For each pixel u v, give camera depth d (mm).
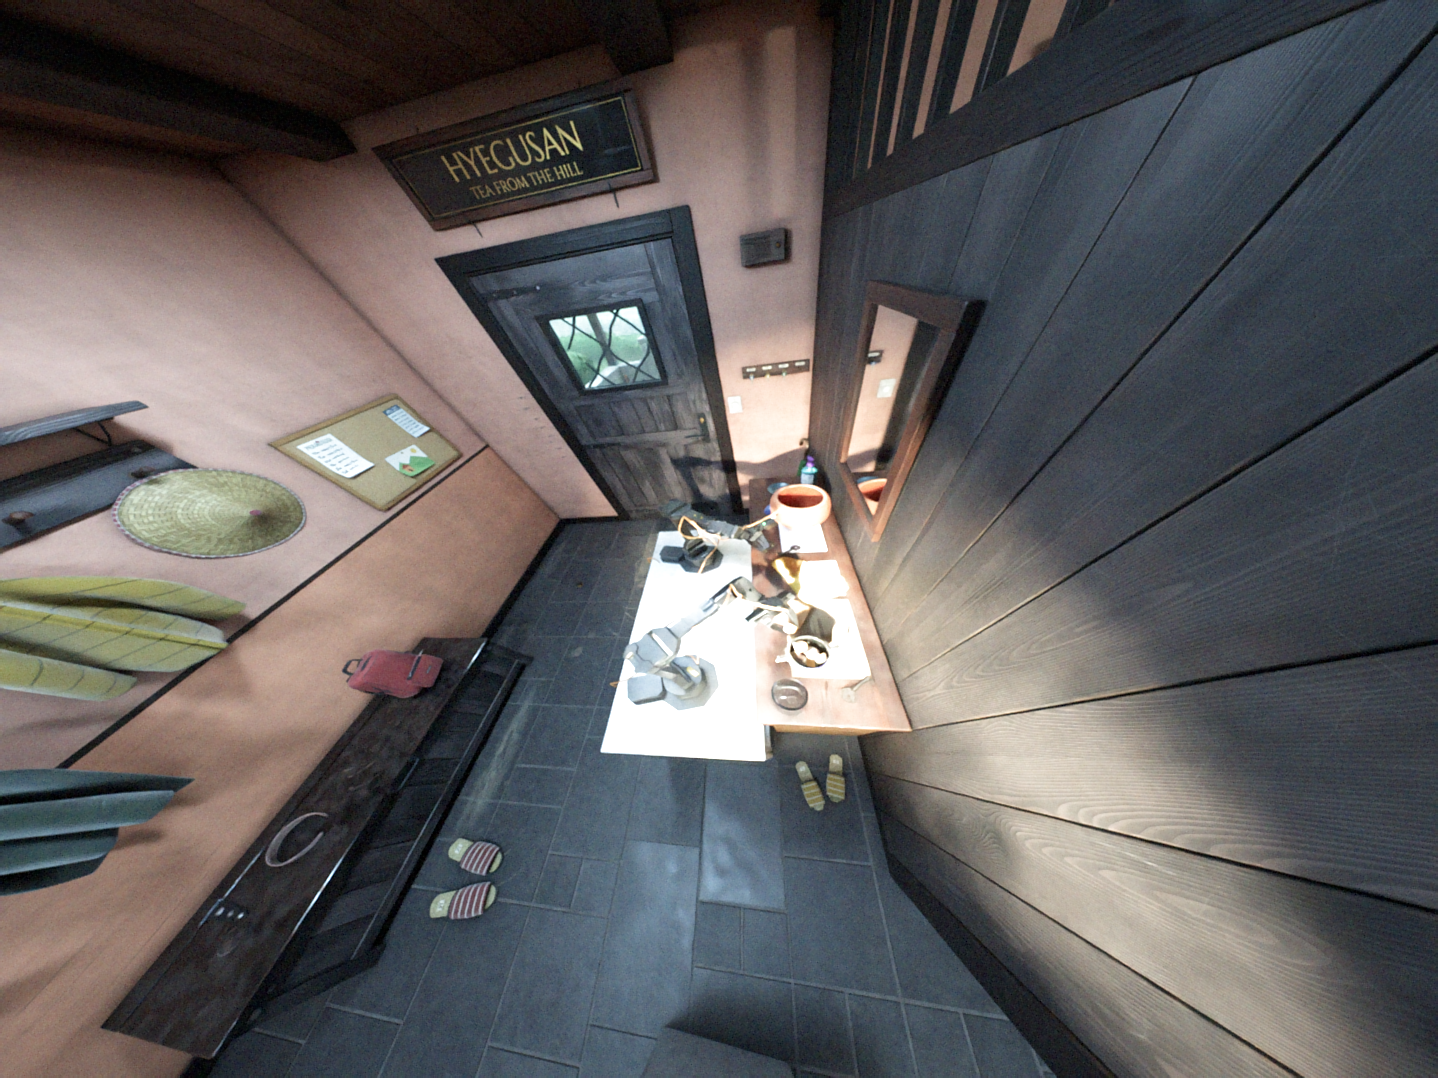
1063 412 327
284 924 937
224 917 964
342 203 1234
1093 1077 363
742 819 1261
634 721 1015
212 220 1148
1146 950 296
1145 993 300
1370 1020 180
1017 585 410
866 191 765
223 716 1076
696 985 986
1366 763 174
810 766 1358
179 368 1054
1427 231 146
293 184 1197
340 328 1480
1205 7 206
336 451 1416
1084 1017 370
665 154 1089
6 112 793
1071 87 290
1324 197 171
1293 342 185
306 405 1344
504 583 2256
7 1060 746
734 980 984
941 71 501
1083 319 299
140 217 1010
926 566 643
